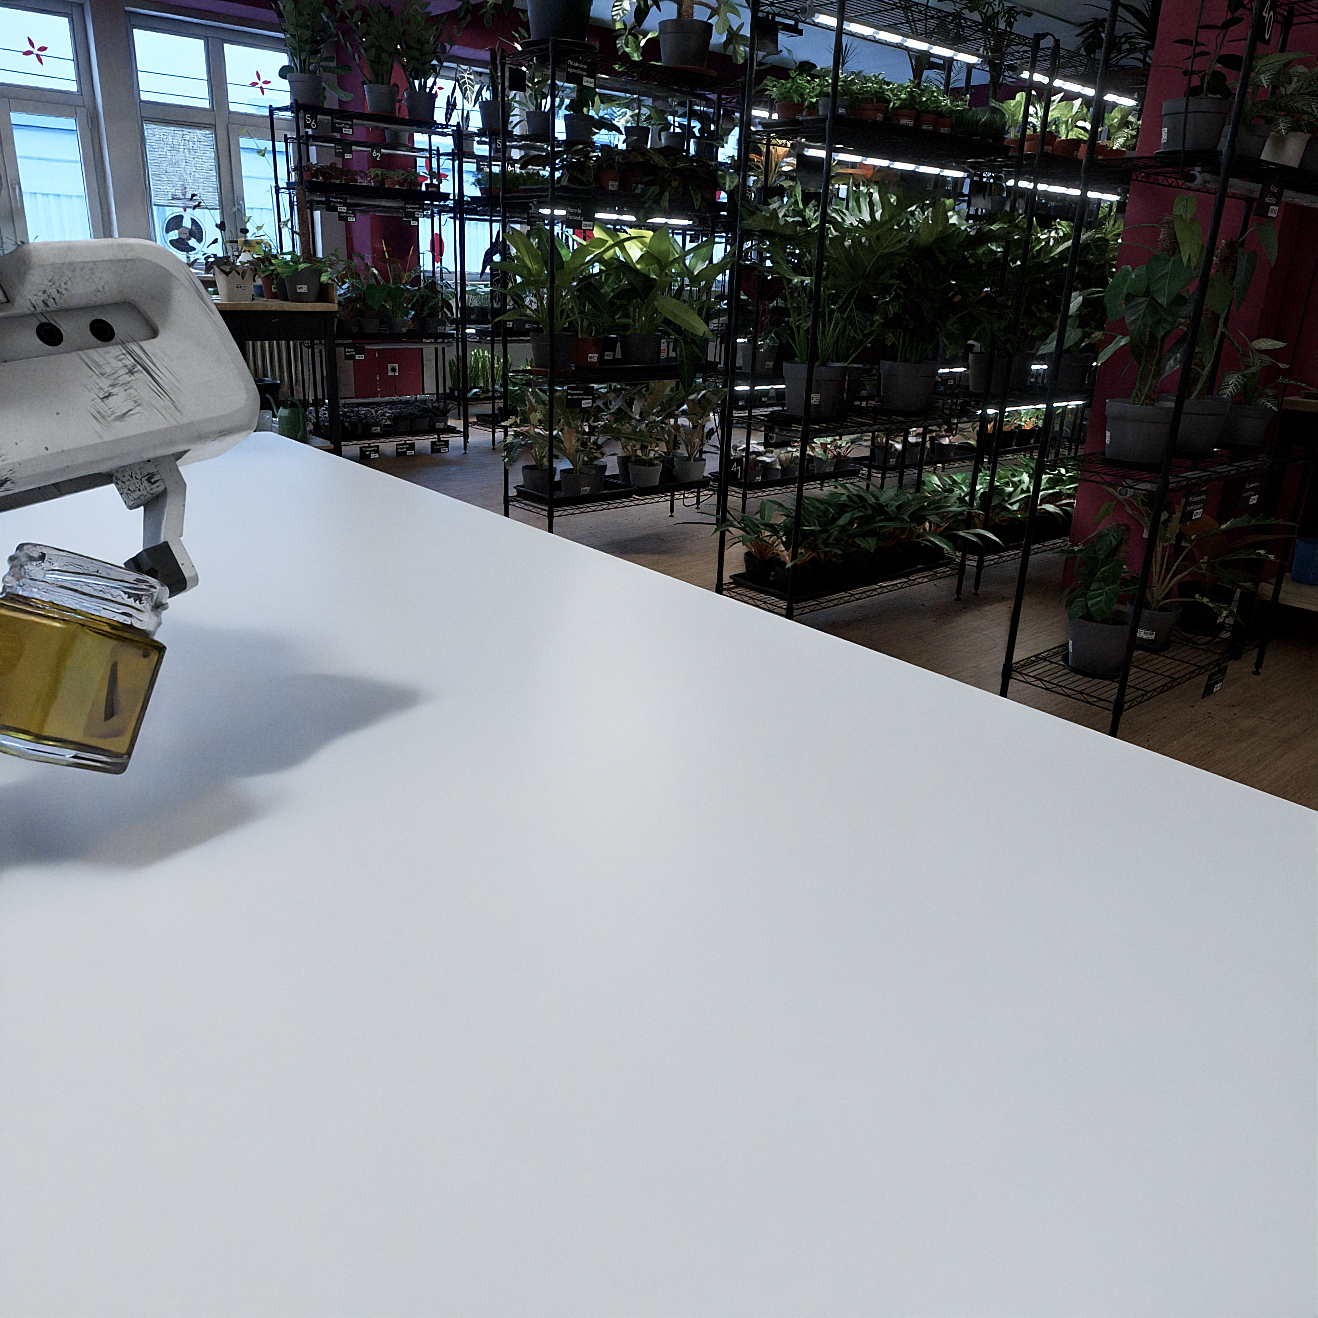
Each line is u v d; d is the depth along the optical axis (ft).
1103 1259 0.738
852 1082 0.891
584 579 2.297
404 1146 0.808
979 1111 0.865
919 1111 0.863
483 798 1.339
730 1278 0.713
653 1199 0.771
